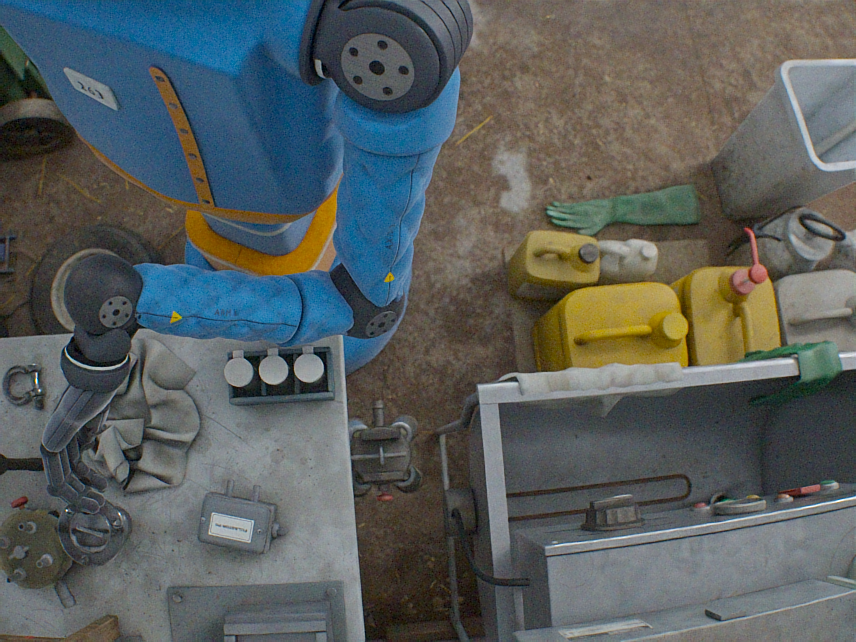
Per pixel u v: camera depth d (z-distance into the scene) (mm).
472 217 1948
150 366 857
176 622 808
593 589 736
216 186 803
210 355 878
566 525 895
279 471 859
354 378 1844
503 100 2021
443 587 1762
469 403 1104
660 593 740
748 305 1610
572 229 1965
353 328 778
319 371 792
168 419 856
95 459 818
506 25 2070
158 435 838
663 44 2106
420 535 1785
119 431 818
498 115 2011
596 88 2054
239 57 544
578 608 731
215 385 872
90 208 1869
